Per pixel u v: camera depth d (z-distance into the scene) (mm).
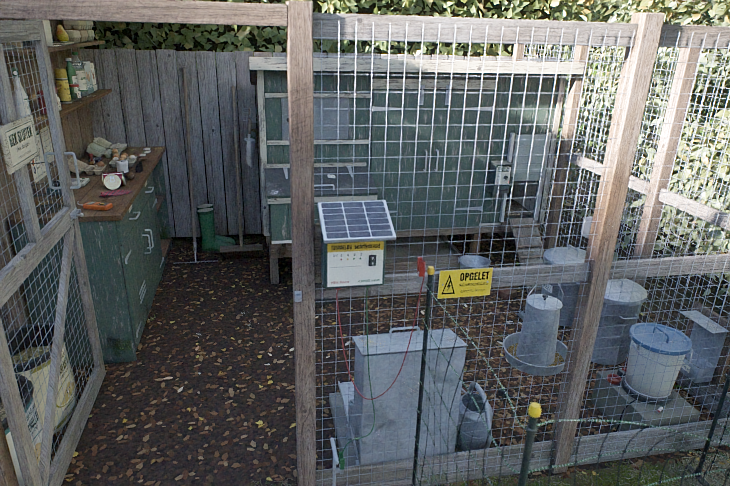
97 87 4229
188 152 4329
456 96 3799
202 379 2989
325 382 2994
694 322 2911
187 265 4377
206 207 4564
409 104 3755
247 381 2983
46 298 2889
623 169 1908
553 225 4232
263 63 3357
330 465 2431
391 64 3510
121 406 2763
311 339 1916
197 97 4398
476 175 4051
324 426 2666
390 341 2181
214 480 2333
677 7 4149
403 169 3922
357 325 3573
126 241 2948
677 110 2945
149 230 3451
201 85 4370
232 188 4726
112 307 2979
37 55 2277
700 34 1803
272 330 3480
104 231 2818
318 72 3578
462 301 3916
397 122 3785
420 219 4096
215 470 2382
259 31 4421
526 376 3097
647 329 2639
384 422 2184
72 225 2544
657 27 1739
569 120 3931
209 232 4537
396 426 2204
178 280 4120
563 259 3506
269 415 2729
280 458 2462
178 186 4630
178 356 3177
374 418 1977
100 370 2854
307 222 1752
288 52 1555
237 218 4834
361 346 2130
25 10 1391
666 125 3011
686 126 3979
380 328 3546
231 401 2814
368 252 1738
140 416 2697
